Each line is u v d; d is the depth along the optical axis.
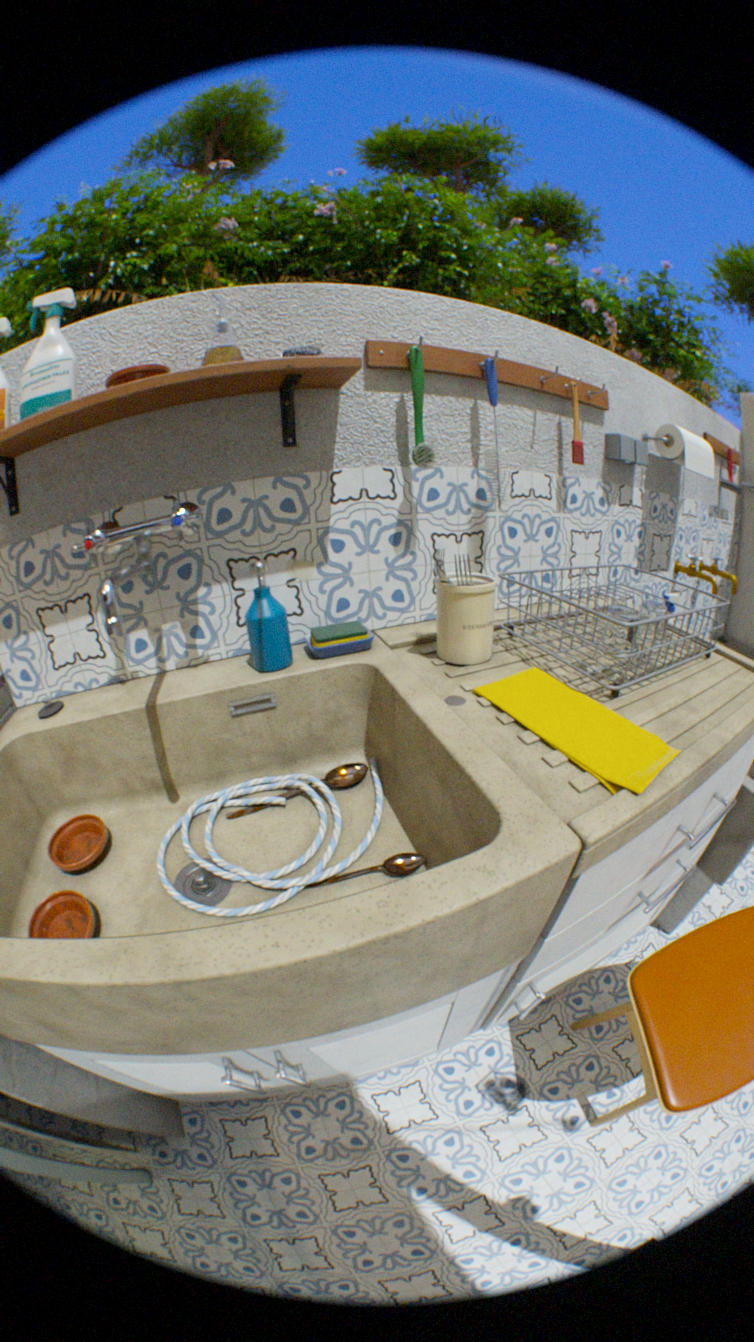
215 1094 0.453
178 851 0.546
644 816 0.339
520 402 0.704
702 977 0.398
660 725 0.466
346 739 0.738
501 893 0.278
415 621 0.835
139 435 0.505
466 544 0.802
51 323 0.284
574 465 0.812
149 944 0.225
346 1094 0.578
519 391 0.692
